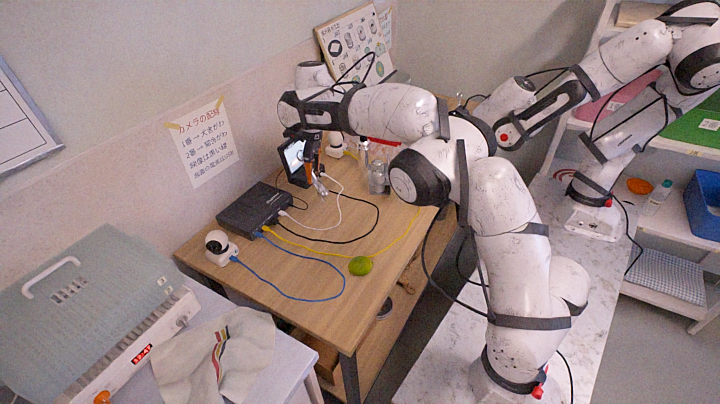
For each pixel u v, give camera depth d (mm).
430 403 847
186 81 950
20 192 717
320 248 1086
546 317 569
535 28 1576
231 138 1148
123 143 860
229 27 1010
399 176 594
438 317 1783
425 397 857
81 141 781
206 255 1031
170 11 856
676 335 1680
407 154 591
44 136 708
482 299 1050
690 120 1215
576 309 599
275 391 727
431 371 901
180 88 942
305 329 899
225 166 1164
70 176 785
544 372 762
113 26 763
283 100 826
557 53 1592
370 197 1252
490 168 549
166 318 774
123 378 727
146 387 741
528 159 1966
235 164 1202
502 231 557
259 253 1078
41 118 691
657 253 1826
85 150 794
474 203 565
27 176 718
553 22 1530
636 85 1485
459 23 1721
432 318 1780
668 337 1674
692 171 1606
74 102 747
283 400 715
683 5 769
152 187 964
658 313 1765
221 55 1017
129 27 790
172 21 867
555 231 1239
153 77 871
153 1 816
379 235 1118
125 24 782
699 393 1492
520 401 764
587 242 1199
